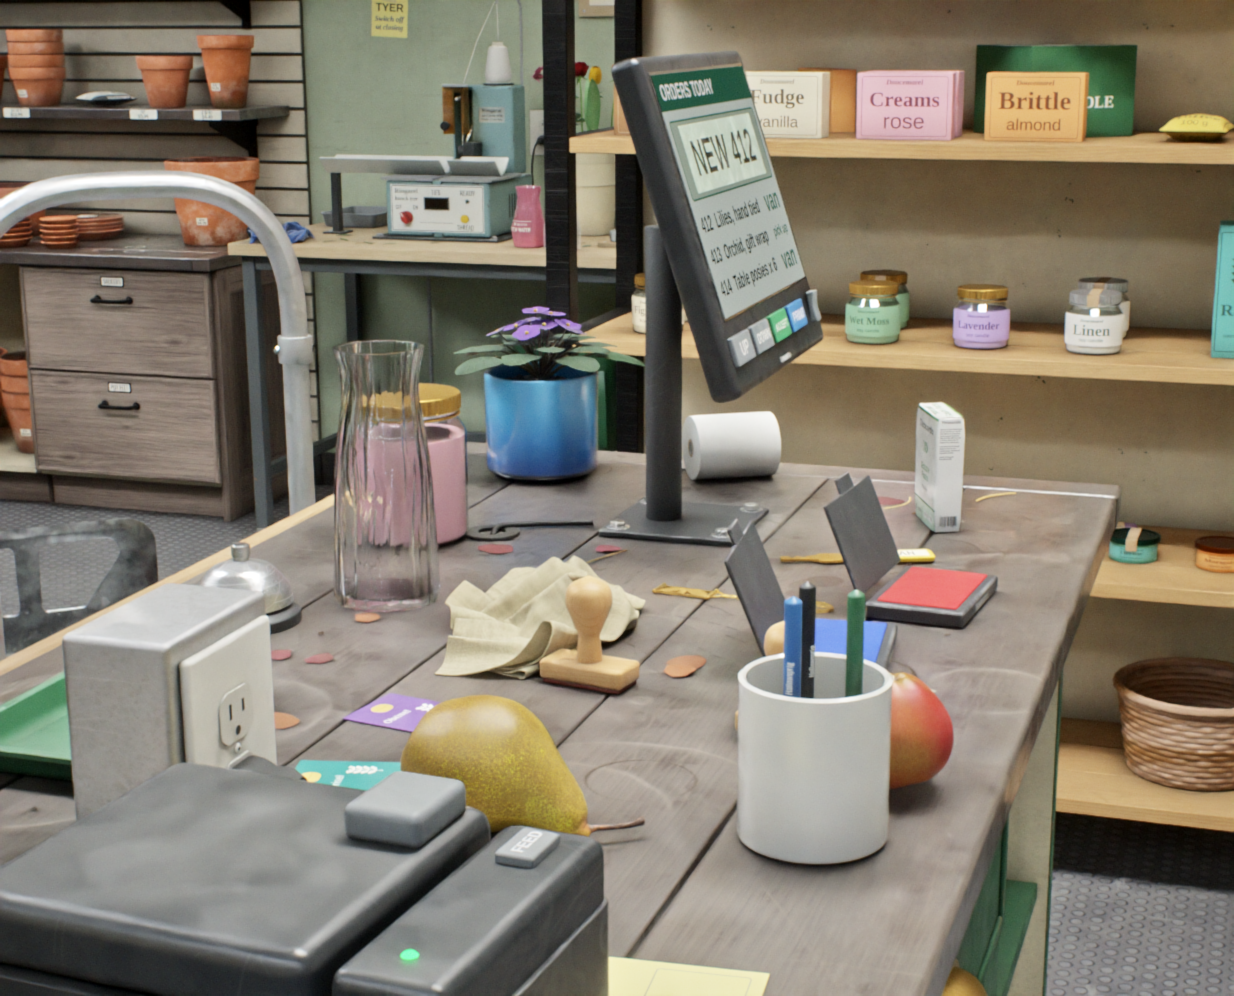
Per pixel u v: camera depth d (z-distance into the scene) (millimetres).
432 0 5305
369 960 663
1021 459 3310
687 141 1566
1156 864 3174
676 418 1717
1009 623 1462
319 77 5462
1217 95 3076
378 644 1421
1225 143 2823
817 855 1045
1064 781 3108
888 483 1896
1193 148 2755
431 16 5317
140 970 682
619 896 1015
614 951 955
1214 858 3196
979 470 3338
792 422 3421
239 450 5363
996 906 1380
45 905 699
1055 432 3282
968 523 1747
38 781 1171
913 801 1135
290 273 2370
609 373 5047
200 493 5407
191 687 964
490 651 1374
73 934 691
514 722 1073
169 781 808
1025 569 1603
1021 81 2872
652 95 1518
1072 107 2857
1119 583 2938
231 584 1442
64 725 1254
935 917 989
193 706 967
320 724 1262
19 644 3524
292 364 2396
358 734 1245
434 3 5306
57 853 740
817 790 1036
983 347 2975
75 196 2251
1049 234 3207
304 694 1318
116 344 5296
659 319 1691
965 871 1043
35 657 1402
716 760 1198
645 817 1114
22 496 5595
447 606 1511
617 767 1188
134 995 693
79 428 5398
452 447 1664
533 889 716
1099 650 3347
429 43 5337
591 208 5027
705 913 995
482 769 1055
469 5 5276
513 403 1875
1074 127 2863
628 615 1427
